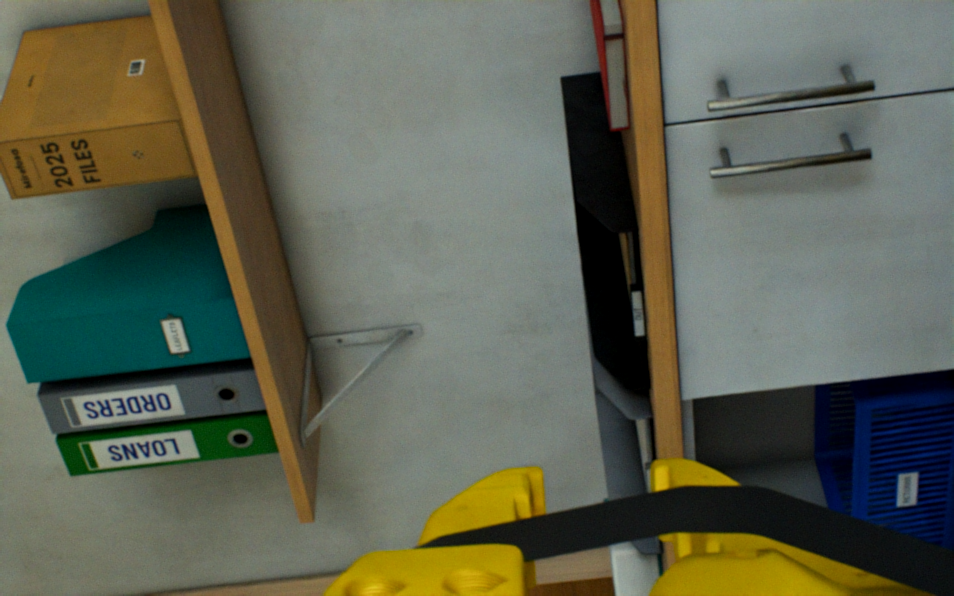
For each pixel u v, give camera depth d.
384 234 2.312
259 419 2.193
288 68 2.130
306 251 2.327
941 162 1.693
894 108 1.647
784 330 1.836
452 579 0.155
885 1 1.567
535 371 2.493
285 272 2.311
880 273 1.787
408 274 2.361
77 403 2.163
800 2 1.565
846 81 1.596
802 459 2.598
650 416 1.987
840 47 1.599
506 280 2.375
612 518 0.166
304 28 2.092
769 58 1.604
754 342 1.846
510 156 2.233
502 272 2.365
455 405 2.534
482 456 2.609
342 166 2.234
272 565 2.761
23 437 2.546
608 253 2.164
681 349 1.850
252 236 2.092
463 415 2.548
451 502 0.212
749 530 0.157
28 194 1.937
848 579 0.174
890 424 2.066
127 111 1.895
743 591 0.147
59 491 2.627
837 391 2.361
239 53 2.113
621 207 1.827
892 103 1.643
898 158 1.688
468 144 2.217
